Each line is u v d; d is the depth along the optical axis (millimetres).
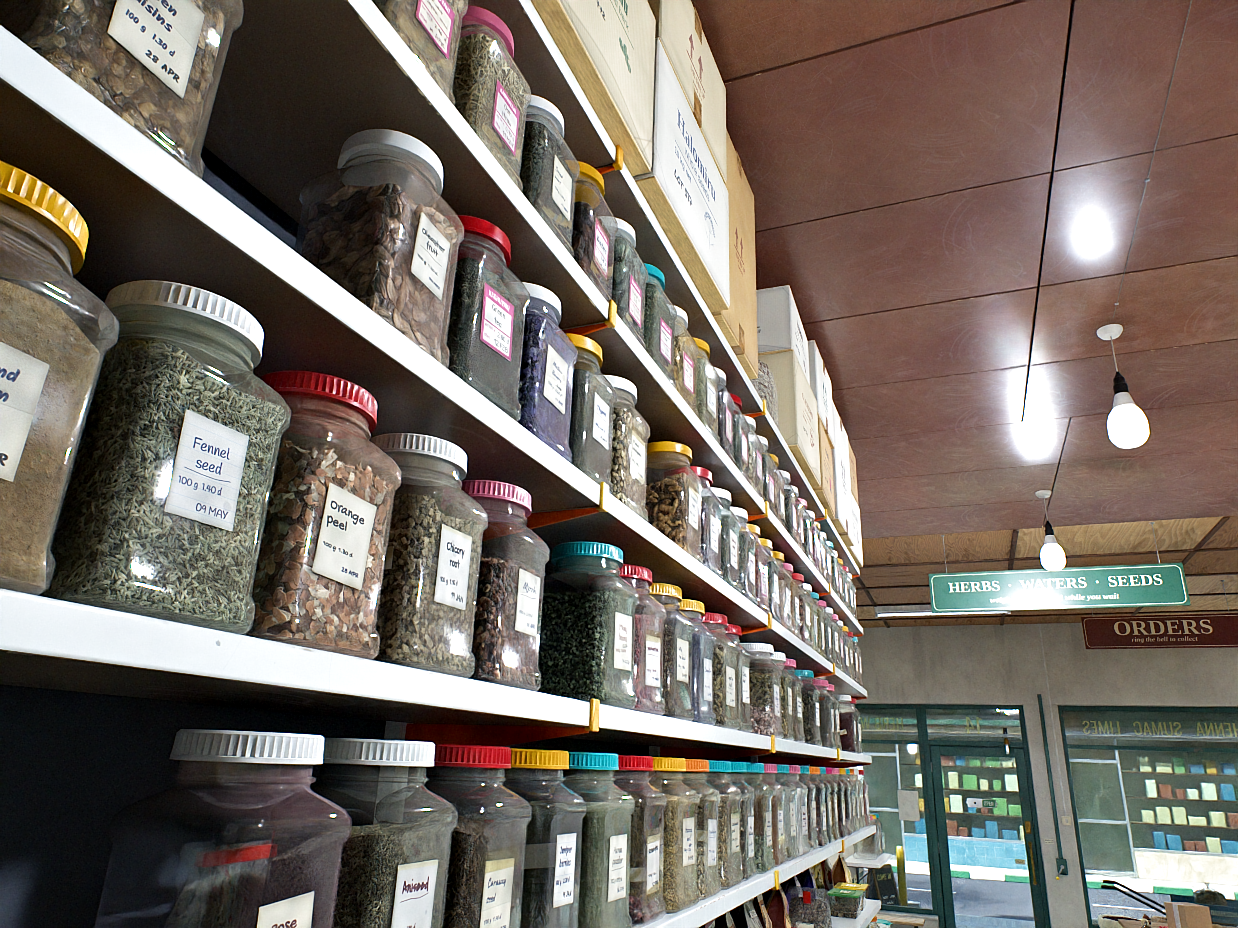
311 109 838
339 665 625
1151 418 3809
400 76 793
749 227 2177
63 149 484
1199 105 2047
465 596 807
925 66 1965
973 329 3111
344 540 659
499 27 1022
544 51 1112
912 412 3846
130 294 558
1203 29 1841
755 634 2142
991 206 2440
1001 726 18534
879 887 9341
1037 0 1787
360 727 1076
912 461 4451
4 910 668
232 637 536
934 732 19156
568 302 1172
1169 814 17150
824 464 3026
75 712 736
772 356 2647
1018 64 1949
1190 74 1959
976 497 4985
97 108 483
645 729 1194
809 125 2158
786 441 2533
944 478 4687
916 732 19297
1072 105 2062
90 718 748
